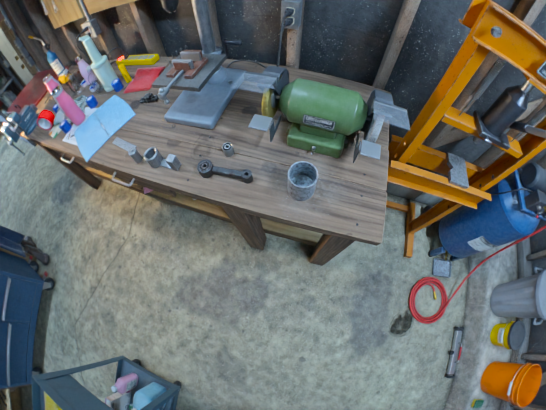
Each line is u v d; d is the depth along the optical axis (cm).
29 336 65.2
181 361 106.5
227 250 141.1
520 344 87.0
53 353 80.2
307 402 104.0
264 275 137.0
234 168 64.8
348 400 105.7
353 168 68.4
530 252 129.2
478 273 136.6
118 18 73.7
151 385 81.3
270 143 69.5
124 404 70.2
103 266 123.0
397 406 103.3
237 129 70.9
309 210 61.5
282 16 64.4
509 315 101.6
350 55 86.5
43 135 64.3
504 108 48.1
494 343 103.2
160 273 128.8
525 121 76.3
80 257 121.5
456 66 46.6
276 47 90.2
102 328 103.8
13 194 126.7
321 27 77.2
